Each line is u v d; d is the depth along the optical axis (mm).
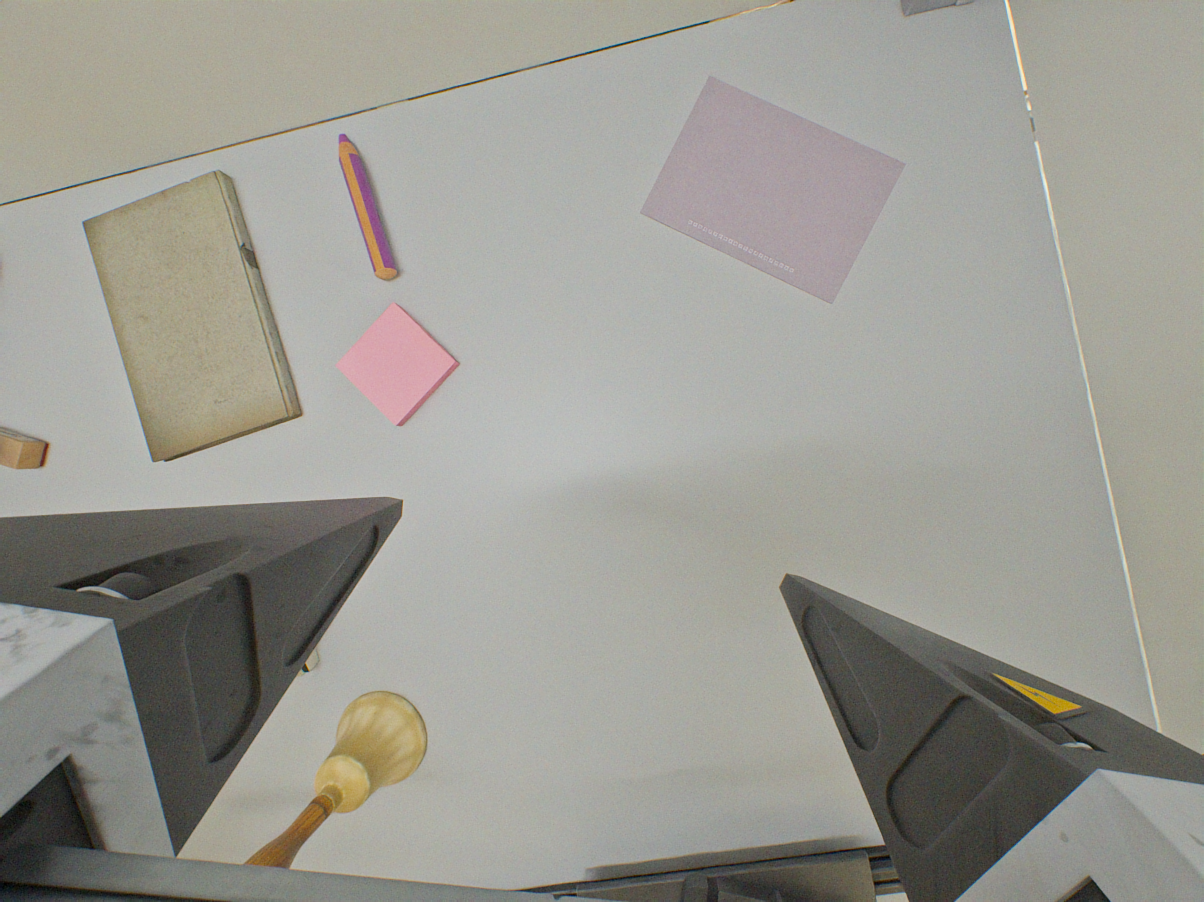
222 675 52
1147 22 259
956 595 339
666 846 355
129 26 279
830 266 345
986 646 337
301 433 377
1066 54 304
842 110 345
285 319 378
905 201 342
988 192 337
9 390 398
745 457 350
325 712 376
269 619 58
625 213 357
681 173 353
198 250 371
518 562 364
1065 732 56
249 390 368
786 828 348
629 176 357
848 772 345
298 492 378
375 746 336
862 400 344
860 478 344
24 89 304
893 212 342
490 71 360
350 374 363
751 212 349
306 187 377
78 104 322
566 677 361
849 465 345
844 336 345
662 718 355
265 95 343
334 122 375
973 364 338
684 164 353
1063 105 312
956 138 339
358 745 331
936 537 340
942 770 63
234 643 53
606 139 359
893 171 341
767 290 349
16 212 397
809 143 346
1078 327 331
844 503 345
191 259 372
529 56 353
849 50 345
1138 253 285
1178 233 263
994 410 337
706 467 353
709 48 353
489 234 366
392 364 361
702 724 353
